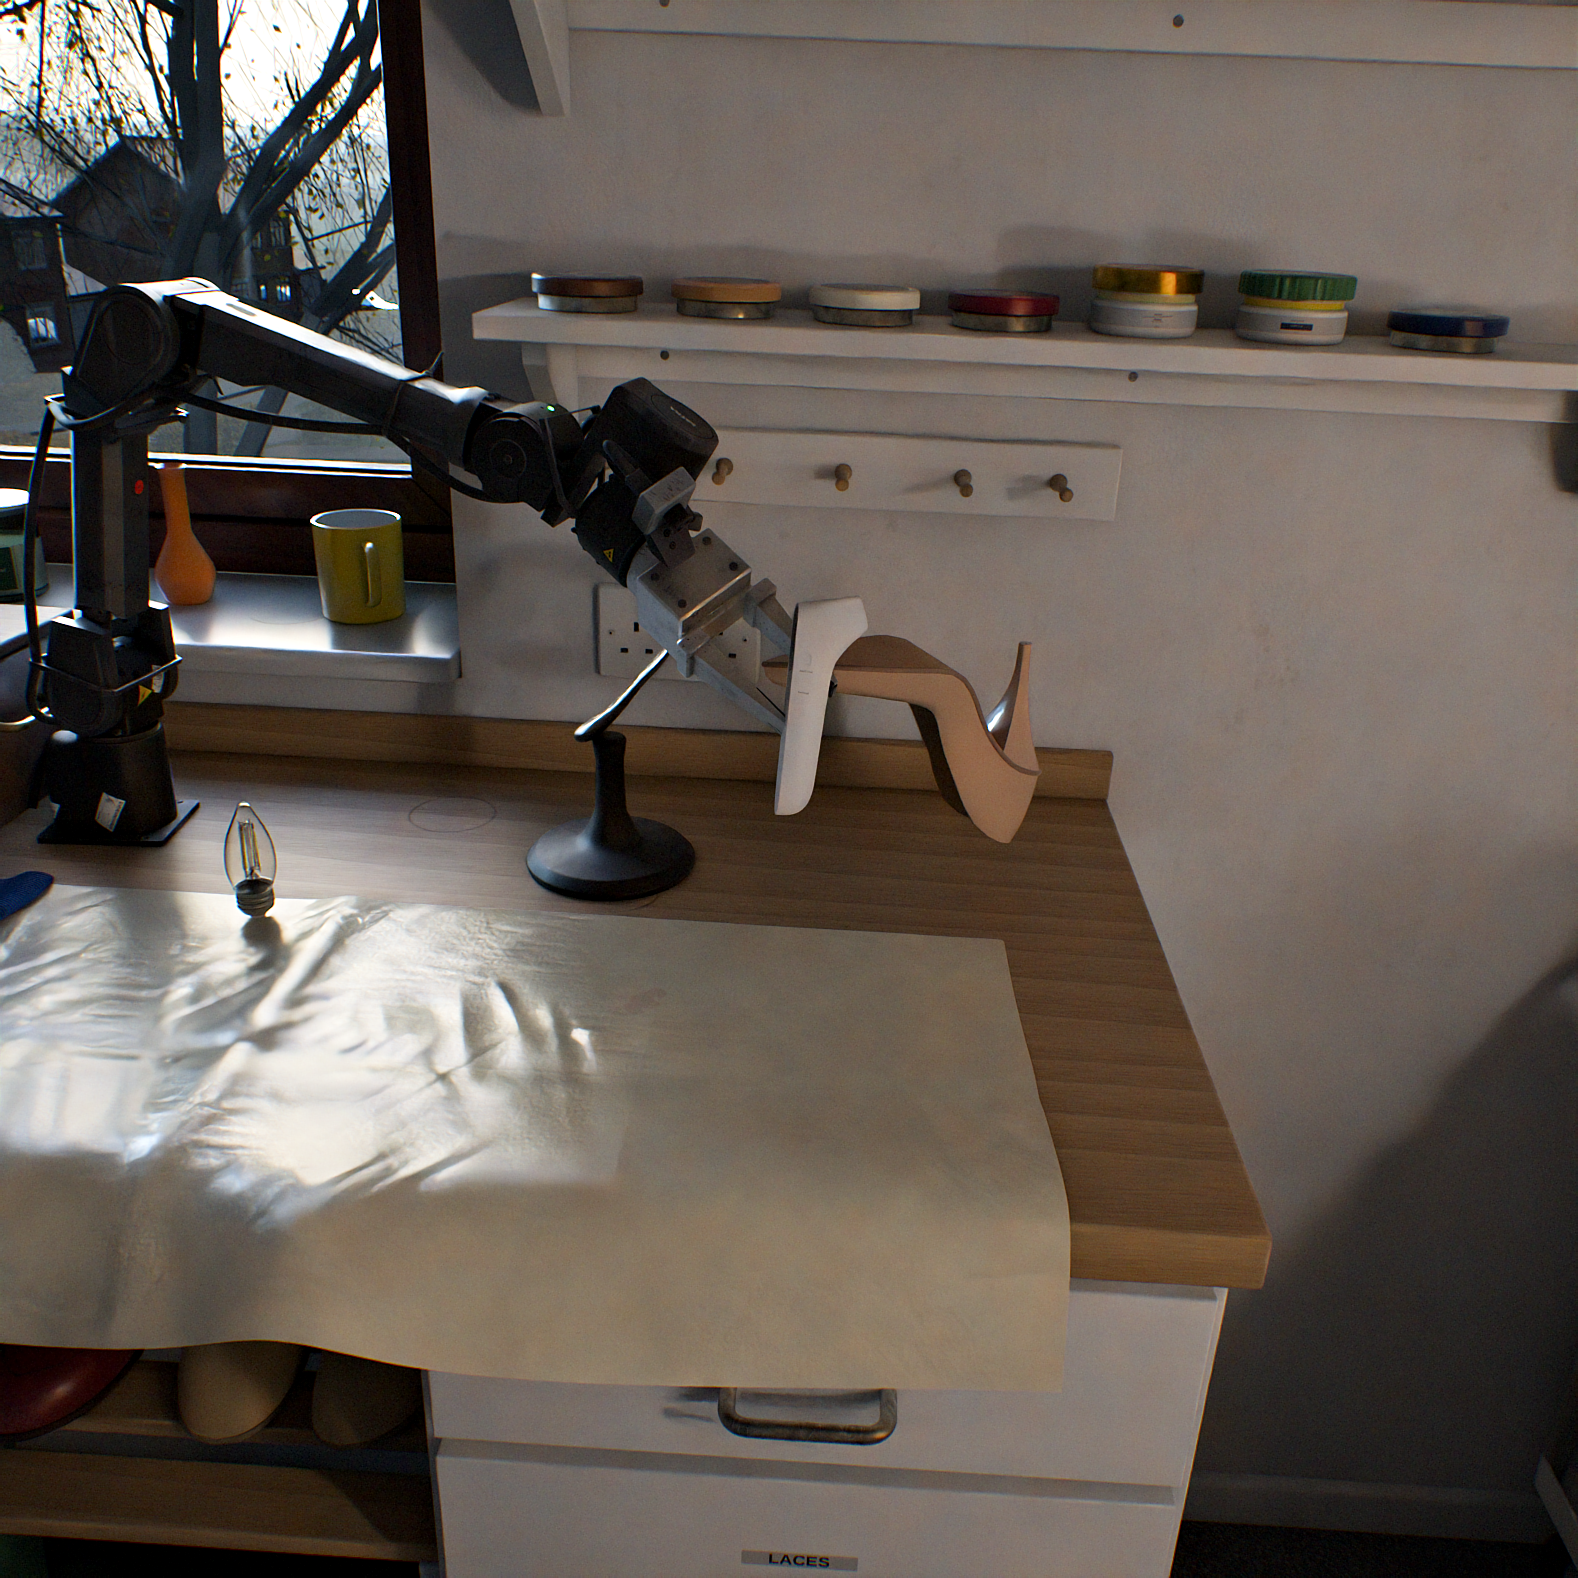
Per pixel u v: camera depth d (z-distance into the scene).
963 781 1.024
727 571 0.923
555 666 1.261
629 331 0.989
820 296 1.018
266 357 0.945
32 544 1.007
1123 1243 0.750
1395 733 1.250
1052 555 1.200
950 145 1.078
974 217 1.097
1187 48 1.026
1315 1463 1.601
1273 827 1.291
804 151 1.084
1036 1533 0.874
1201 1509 1.617
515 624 1.247
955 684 0.973
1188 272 0.996
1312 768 1.267
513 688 1.271
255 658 1.244
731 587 0.923
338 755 1.288
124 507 1.023
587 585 1.230
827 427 1.166
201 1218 0.737
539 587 1.232
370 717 1.272
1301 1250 1.482
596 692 1.269
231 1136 0.782
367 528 1.281
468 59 1.070
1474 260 1.093
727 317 1.024
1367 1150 1.428
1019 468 1.153
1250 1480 1.604
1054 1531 0.873
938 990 0.958
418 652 1.250
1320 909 1.322
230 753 1.293
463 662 1.263
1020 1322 0.740
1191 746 1.263
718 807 1.225
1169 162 1.076
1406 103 1.053
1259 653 1.226
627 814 1.101
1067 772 1.262
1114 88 1.058
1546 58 1.018
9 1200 0.751
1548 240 1.085
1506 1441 1.575
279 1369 1.049
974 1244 0.743
